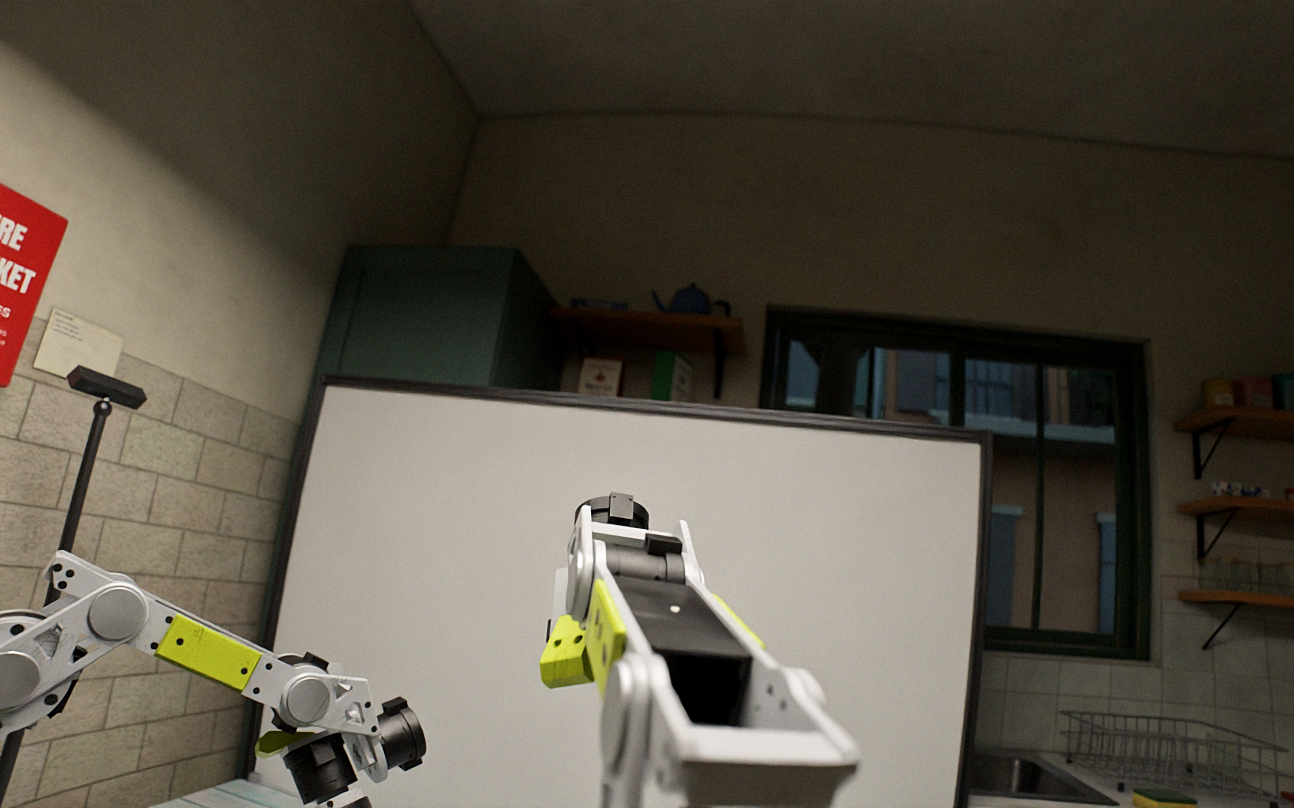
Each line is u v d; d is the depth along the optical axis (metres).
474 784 1.210
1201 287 1.823
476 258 1.685
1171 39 1.562
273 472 1.571
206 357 1.334
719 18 1.837
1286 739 1.483
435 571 1.330
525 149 2.360
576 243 2.222
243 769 1.269
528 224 2.274
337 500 1.406
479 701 1.250
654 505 1.291
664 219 2.189
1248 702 1.519
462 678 1.267
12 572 0.949
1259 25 1.476
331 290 1.734
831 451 1.260
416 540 1.353
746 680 0.300
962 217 2.017
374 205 1.878
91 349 1.059
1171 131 1.878
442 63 2.133
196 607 1.340
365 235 1.854
